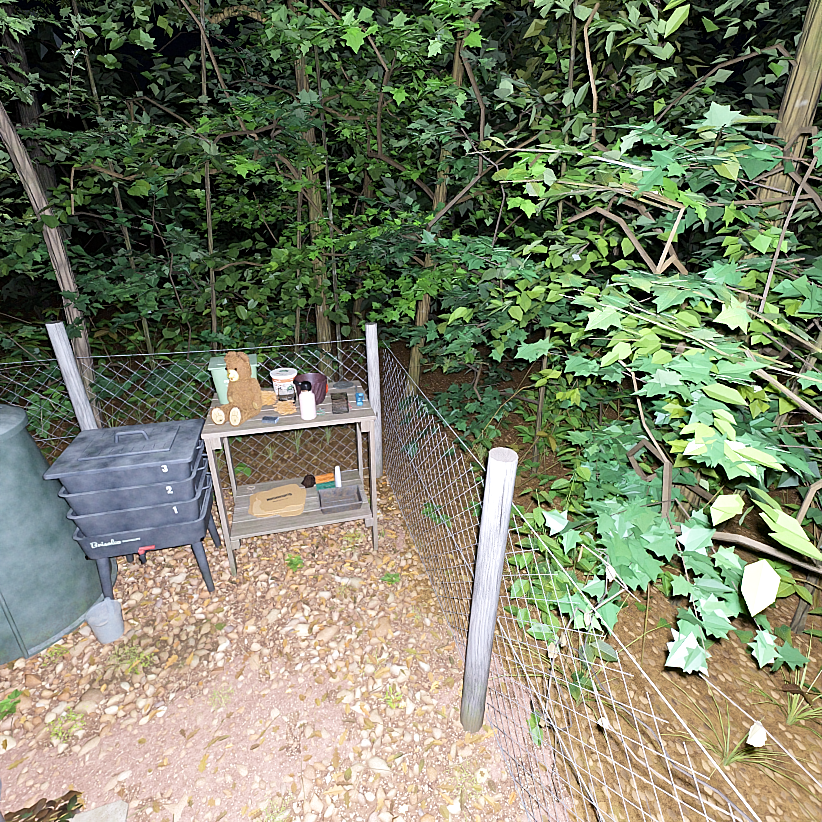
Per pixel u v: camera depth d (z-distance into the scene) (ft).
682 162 4.522
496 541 4.063
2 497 5.707
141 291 9.573
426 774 4.900
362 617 6.712
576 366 4.696
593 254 5.639
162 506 6.244
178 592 7.050
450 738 5.224
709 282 3.308
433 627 6.580
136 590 7.206
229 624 6.637
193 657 6.069
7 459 5.767
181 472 6.202
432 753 5.054
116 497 6.078
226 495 9.487
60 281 8.694
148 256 10.658
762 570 2.175
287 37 8.006
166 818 4.488
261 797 4.654
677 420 6.350
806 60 5.231
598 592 3.964
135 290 8.715
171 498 6.308
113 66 7.332
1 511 5.703
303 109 8.838
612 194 4.411
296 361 11.954
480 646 4.649
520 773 4.881
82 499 5.963
